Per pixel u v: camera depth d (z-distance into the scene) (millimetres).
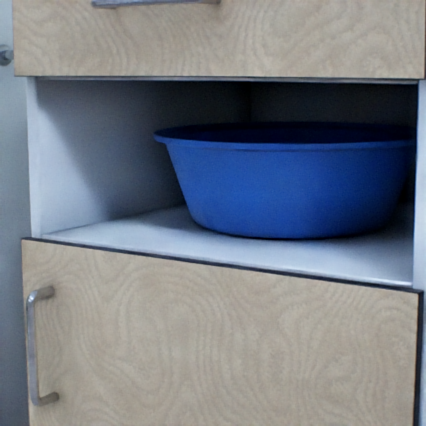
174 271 955
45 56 1009
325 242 1015
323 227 1016
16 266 1247
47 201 1080
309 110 1344
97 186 1146
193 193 1065
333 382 871
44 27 1004
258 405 922
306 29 832
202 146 998
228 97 1351
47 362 1077
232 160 997
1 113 1201
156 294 973
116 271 998
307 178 986
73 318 1044
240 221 1030
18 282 1253
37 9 1005
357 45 807
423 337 833
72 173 1109
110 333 1016
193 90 1282
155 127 1225
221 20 880
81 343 1043
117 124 1164
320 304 867
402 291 819
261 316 905
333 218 1013
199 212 1073
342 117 1317
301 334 883
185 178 1068
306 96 1343
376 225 1052
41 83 1054
